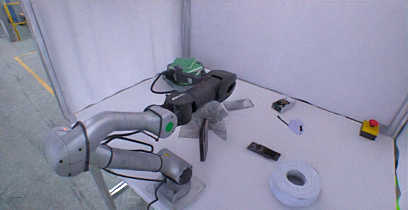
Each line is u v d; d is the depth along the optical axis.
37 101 2.839
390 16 0.779
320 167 0.782
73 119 0.988
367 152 0.841
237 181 0.738
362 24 0.847
